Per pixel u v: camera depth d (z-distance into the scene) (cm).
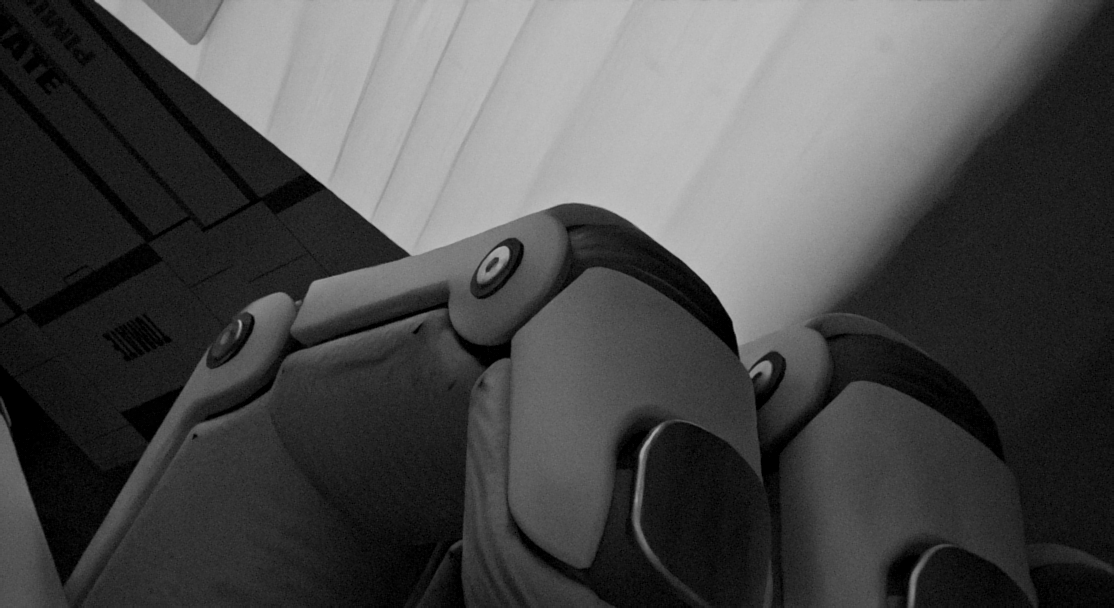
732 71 32.5
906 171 31.8
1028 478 34.8
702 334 12.2
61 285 213.4
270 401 14.0
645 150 34.9
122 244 200.2
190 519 13.8
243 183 170.6
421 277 13.2
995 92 29.7
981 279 32.4
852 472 12.2
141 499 14.2
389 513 13.6
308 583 13.7
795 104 32.2
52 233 207.1
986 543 12.2
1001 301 32.4
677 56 33.0
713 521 11.1
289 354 14.2
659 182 35.3
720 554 11.0
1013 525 12.5
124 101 172.9
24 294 219.8
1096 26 28.0
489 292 12.4
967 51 29.5
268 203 170.3
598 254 12.4
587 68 34.4
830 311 34.9
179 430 14.3
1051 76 28.9
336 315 13.7
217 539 13.7
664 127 34.3
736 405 12.0
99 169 193.3
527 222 12.7
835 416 12.6
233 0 38.9
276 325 14.3
